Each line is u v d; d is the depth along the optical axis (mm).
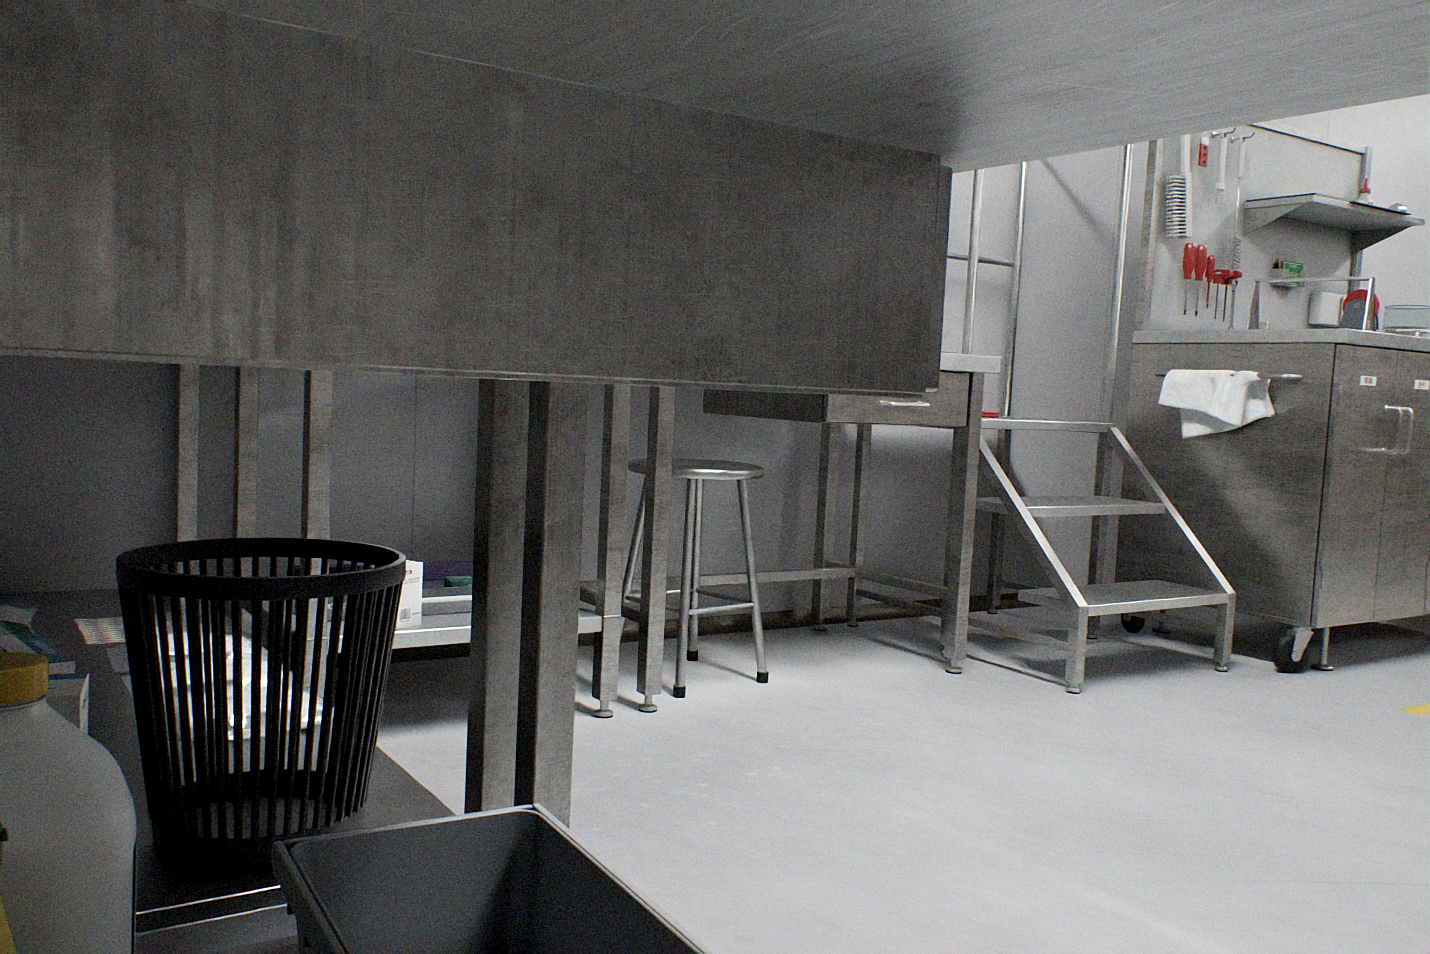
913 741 2282
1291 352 3030
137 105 427
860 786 2008
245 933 1006
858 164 606
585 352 532
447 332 497
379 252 478
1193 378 3186
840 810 1889
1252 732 2471
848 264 609
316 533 1995
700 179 556
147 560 1172
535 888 917
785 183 583
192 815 1076
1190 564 3269
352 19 441
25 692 710
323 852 858
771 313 585
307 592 1052
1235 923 1552
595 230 529
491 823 921
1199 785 2107
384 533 2692
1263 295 3717
